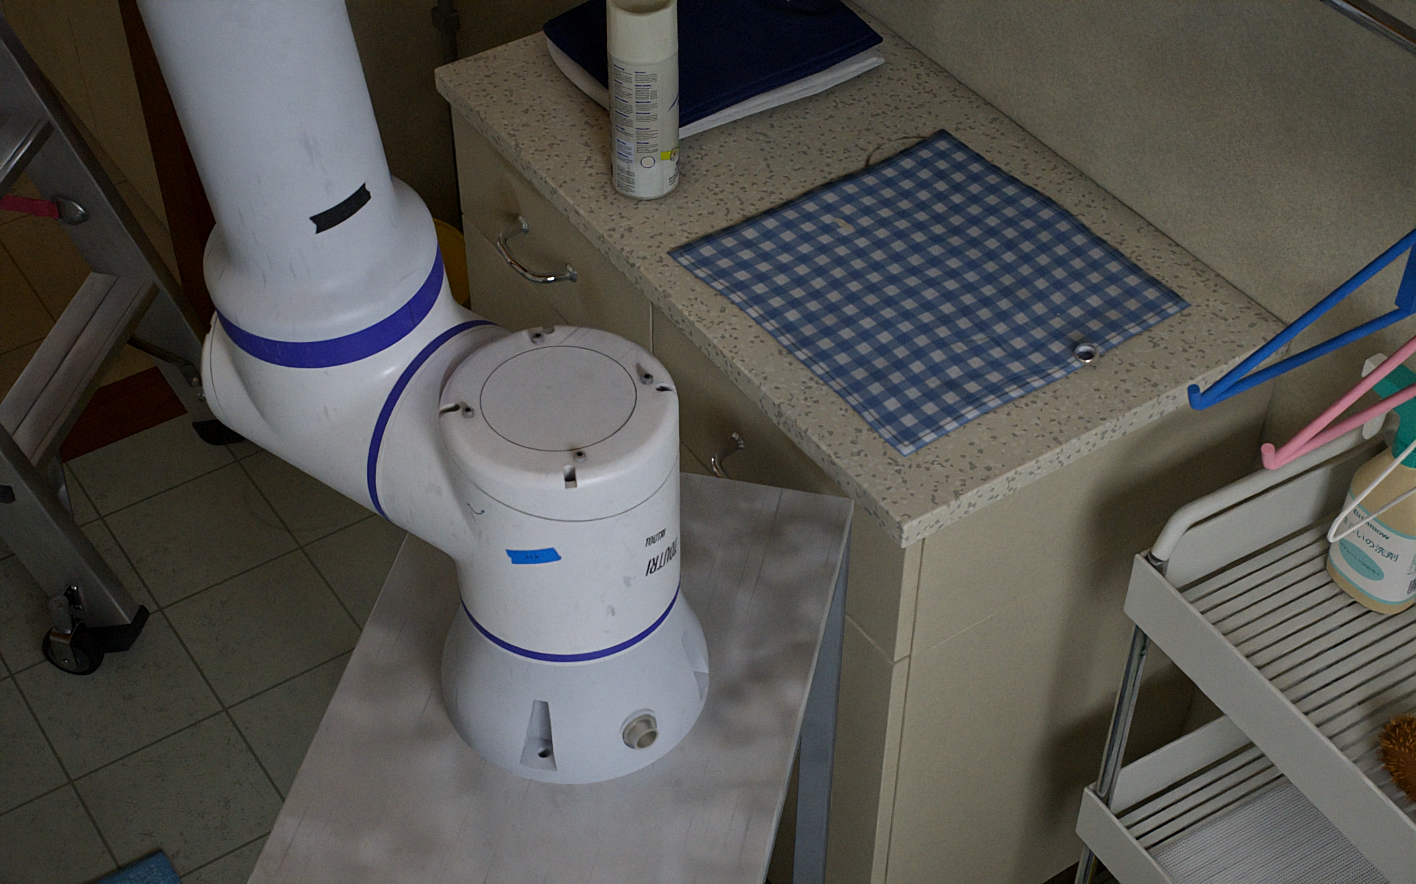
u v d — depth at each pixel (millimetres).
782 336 1834
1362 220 1728
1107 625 2000
